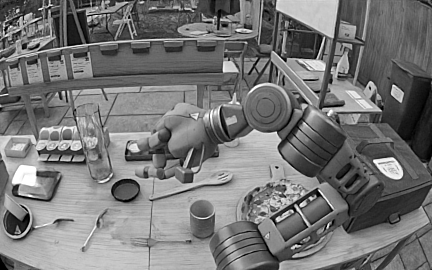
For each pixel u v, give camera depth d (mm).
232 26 3753
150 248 673
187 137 406
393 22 3120
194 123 415
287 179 886
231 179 925
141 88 3598
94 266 594
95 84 895
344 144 349
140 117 2944
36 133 995
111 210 772
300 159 340
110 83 902
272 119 355
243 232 478
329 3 1113
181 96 3420
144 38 5922
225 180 899
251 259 426
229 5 3131
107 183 869
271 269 439
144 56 886
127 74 911
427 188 703
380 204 666
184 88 3627
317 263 641
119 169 935
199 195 855
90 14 5165
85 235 677
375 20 3575
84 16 2484
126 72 907
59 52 815
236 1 3287
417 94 2394
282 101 350
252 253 436
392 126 2745
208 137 416
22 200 733
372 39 3758
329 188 484
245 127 383
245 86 3771
